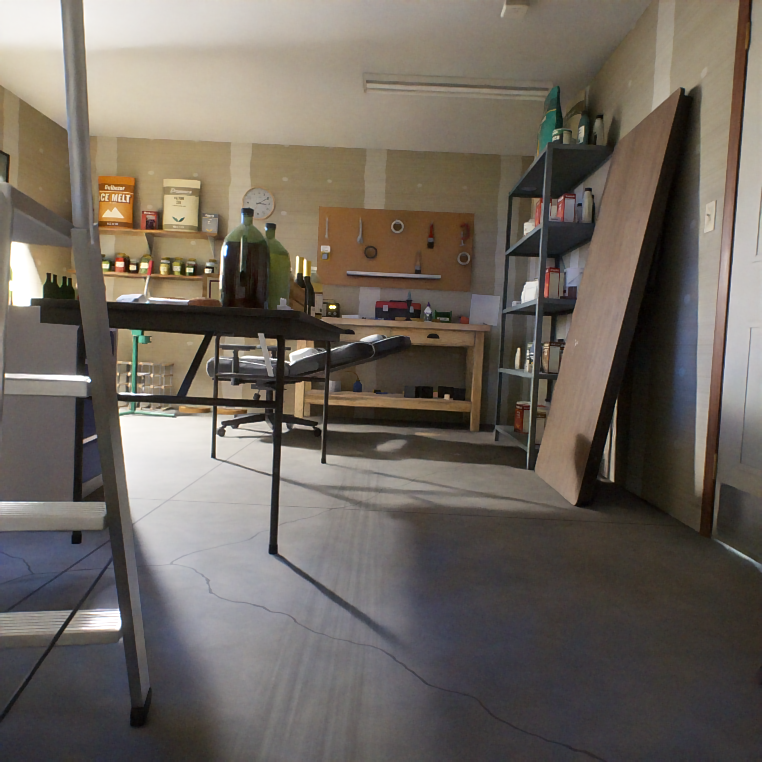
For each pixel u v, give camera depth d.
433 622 1.463
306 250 5.574
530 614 1.534
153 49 3.826
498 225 5.545
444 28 3.410
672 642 1.419
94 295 0.771
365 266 5.552
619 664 1.304
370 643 1.343
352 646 1.326
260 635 1.356
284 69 4.016
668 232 2.747
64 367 2.269
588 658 1.324
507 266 4.511
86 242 0.745
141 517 2.199
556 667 1.279
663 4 2.919
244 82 4.247
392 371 5.619
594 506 2.690
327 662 1.254
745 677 1.275
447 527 2.259
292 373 3.997
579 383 2.968
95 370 0.804
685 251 2.579
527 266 5.560
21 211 0.588
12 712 1.040
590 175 3.863
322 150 5.530
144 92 4.505
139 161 5.551
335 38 3.579
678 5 2.758
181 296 5.606
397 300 5.588
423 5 3.193
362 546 1.997
